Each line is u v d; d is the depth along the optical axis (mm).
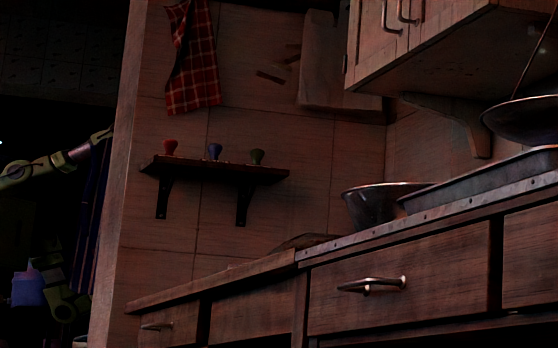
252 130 2970
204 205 2881
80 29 5326
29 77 5198
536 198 1113
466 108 2550
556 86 2346
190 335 2255
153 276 2799
